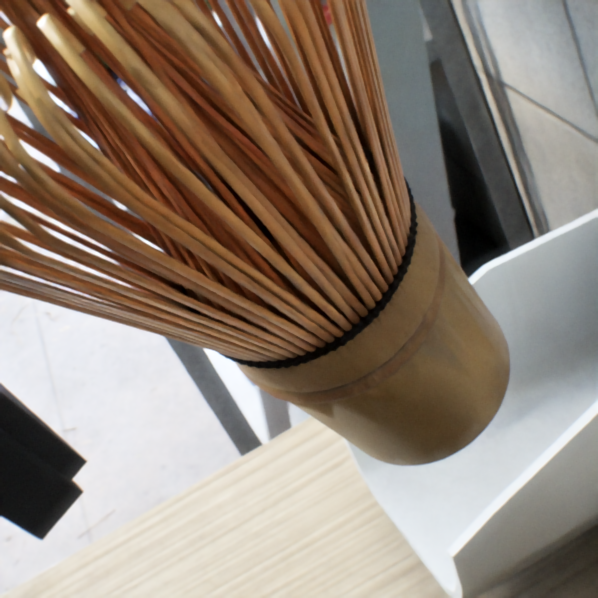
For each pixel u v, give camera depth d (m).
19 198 0.118
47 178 0.073
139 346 2.094
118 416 1.946
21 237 0.115
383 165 0.108
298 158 0.089
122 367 2.062
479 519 0.244
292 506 0.332
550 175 1.283
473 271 1.649
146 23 0.095
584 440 0.245
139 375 2.018
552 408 0.308
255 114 0.080
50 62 0.095
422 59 0.749
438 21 1.278
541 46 1.092
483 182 1.576
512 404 0.311
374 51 0.101
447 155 1.685
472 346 0.143
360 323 0.121
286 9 0.077
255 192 0.087
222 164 0.081
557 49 1.058
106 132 0.101
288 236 0.096
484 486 0.291
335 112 0.091
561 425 0.302
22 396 2.129
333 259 0.117
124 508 1.745
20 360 2.239
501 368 0.153
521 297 0.304
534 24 1.077
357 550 0.308
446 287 0.134
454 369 0.141
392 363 0.130
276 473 0.346
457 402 0.145
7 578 1.728
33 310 2.381
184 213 0.108
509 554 0.251
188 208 0.108
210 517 0.343
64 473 0.082
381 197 0.125
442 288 0.133
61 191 0.075
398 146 0.773
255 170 0.108
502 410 0.310
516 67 1.193
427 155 0.784
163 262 0.088
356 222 0.119
